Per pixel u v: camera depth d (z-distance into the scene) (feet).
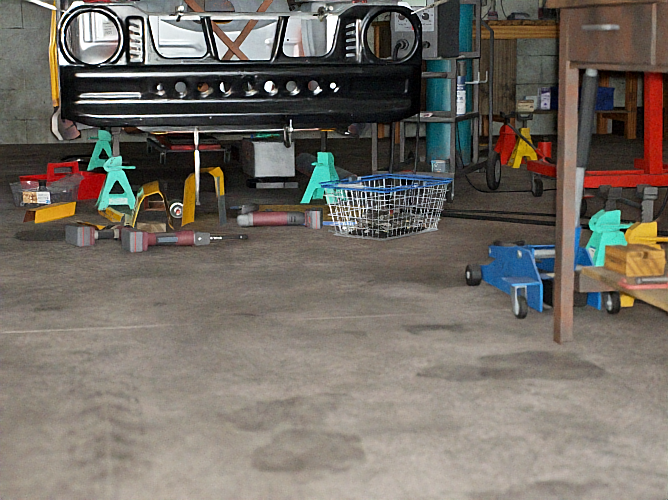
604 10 9.907
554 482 7.634
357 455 8.146
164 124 17.255
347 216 16.997
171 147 27.072
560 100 10.849
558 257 11.014
